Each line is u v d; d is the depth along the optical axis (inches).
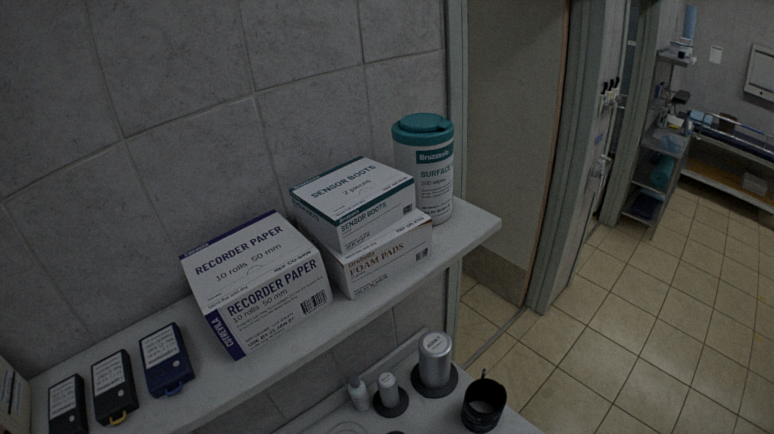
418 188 23.05
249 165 20.16
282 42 18.40
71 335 14.94
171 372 14.31
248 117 18.93
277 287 16.18
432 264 21.51
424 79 26.92
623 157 100.37
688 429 50.69
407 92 26.32
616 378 66.63
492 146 74.98
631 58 131.04
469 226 24.52
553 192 69.22
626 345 73.55
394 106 26.03
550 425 60.61
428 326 43.78
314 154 23.05
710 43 110.23
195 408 13.46
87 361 14.97
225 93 17.43
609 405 61.42
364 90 23.71
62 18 9.96
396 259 20.21
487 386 33.73
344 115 23.41
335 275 19.89
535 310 87.39
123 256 16.41
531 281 84.62
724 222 107.74
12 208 10.94
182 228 18.55
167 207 17.48
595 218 119.78
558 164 65.55
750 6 86.11
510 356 76.92
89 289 15.32
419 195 23.34
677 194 128.30
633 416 57.72
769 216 105.81
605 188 116.73
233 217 20.69
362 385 34.08
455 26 26.12
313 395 33.46
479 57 67.14
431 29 25.25
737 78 106.06
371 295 19.66
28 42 9.14
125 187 15.38
